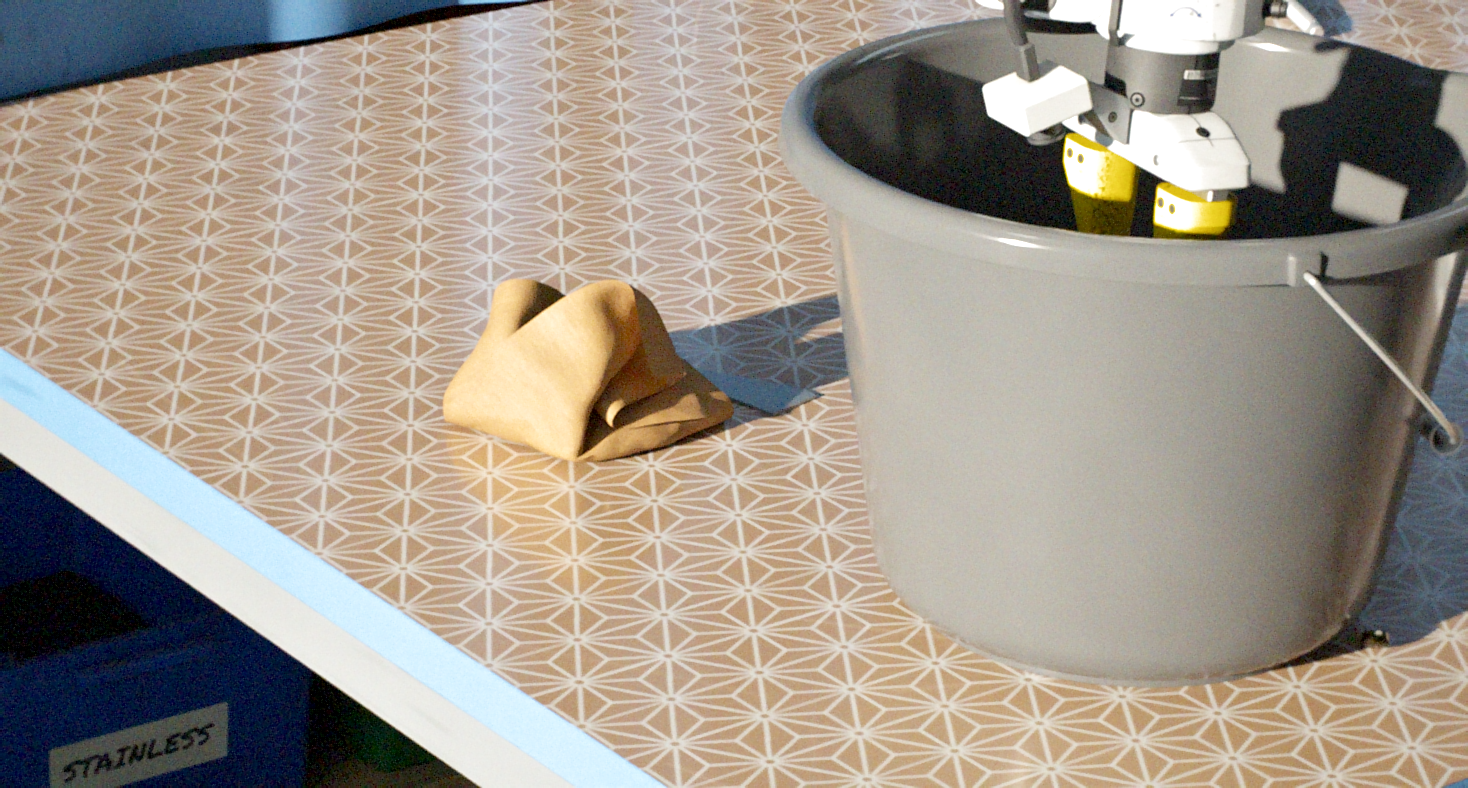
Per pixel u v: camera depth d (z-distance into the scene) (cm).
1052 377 190.0
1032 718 196.2
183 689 343.5
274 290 243.9
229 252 249.4
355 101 275.6
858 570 210.7
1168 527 193.0
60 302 241.2
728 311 242.9
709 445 224.8
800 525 215.5
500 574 209.1
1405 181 208.8
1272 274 184.5
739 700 197.0
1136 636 196.1
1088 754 193.0
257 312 240.6
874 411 199.5
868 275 195.3
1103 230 200.6
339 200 258.2
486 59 284.5
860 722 195.3
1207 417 190.0
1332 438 193.1
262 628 218.8
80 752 339.6
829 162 193.0
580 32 290.6
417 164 264.6
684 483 220.0
